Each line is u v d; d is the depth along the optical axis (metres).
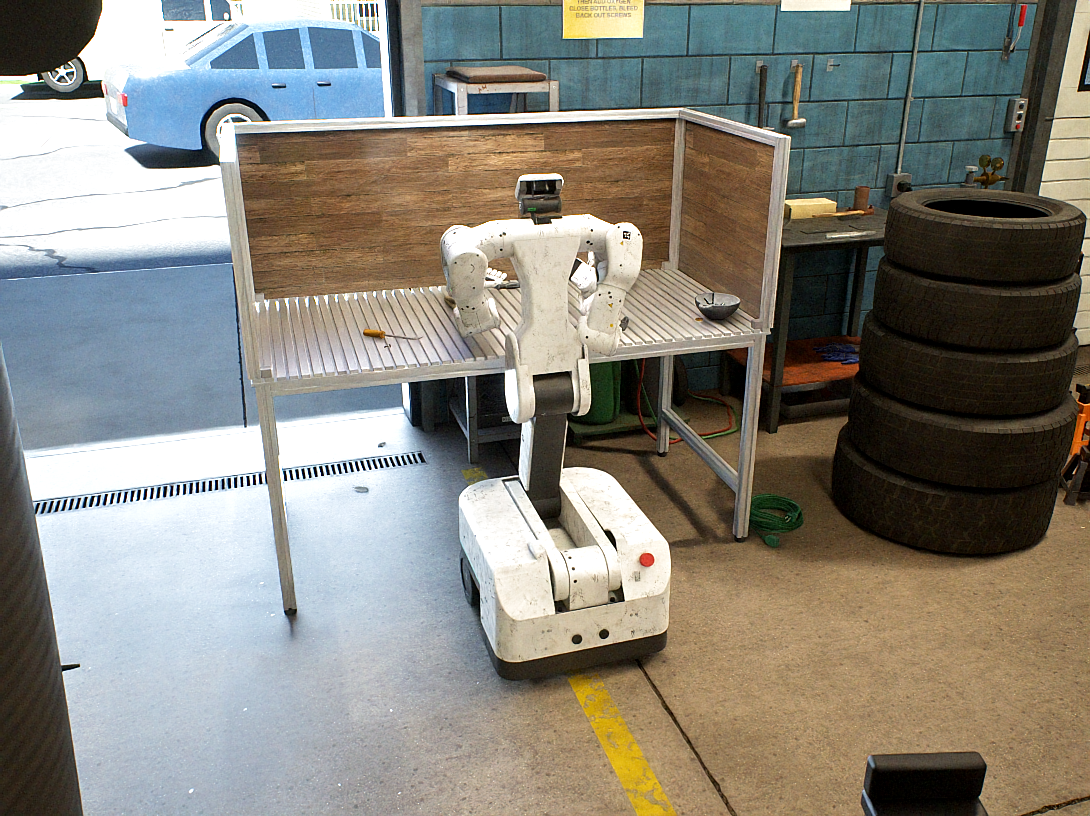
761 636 3.013
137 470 4.034
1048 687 2.796
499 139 3.501
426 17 3.810
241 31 10.552
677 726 2.655
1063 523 3.650
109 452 4.189
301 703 2.728
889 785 0.507
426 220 3.537
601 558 2.731
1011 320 3.121
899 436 3.367
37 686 0.174
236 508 3.743
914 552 3.461
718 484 3.930
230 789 2.436
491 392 4.410
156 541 3.520
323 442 4.284
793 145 4.490
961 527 3.366
